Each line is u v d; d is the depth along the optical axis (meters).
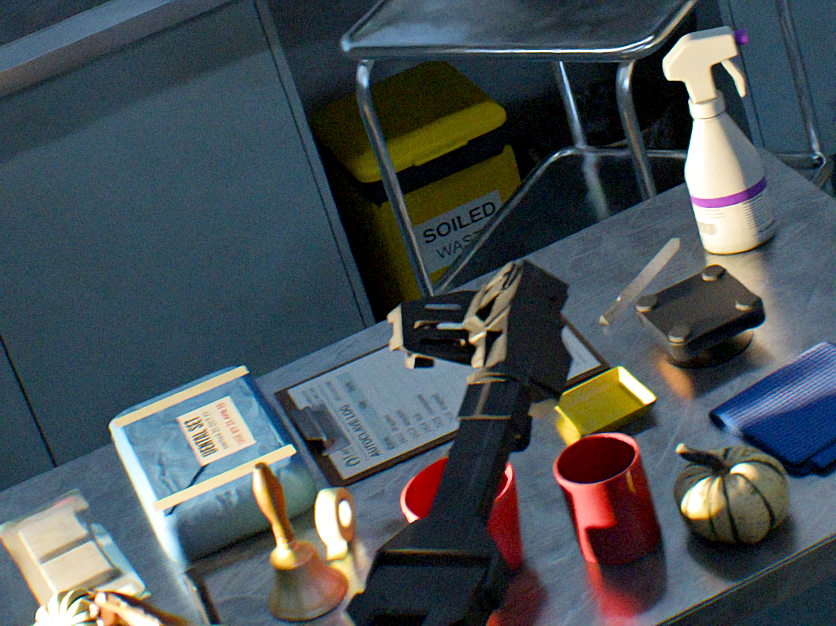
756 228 2.635
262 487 2.218
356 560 2.315
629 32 3.233
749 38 4.269
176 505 2.376
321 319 4.099
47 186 3.836
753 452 2.195
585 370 2.509
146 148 3.884
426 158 4.128
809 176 3.656
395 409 2.538
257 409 2.503
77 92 3.810
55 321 3.908
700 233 2.707
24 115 3.786
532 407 1.876
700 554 2.181
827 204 2.688
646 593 2.151
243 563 2.358
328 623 2.234
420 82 4.363
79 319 3.924
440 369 2.586
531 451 2.407
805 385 2.361
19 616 2.368
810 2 4.297
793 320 2.494
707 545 2.191
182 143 3.906
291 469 2.389
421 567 1.731
